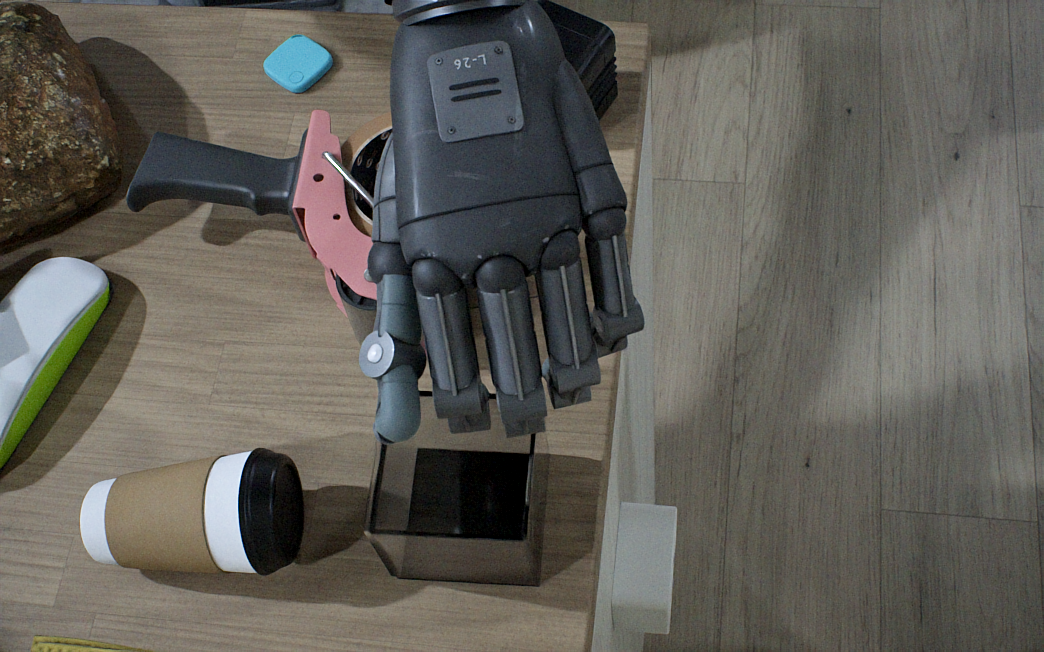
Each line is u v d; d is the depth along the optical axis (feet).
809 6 6.613
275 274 2.569
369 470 2.357
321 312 2.519
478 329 2.472
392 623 2.222
